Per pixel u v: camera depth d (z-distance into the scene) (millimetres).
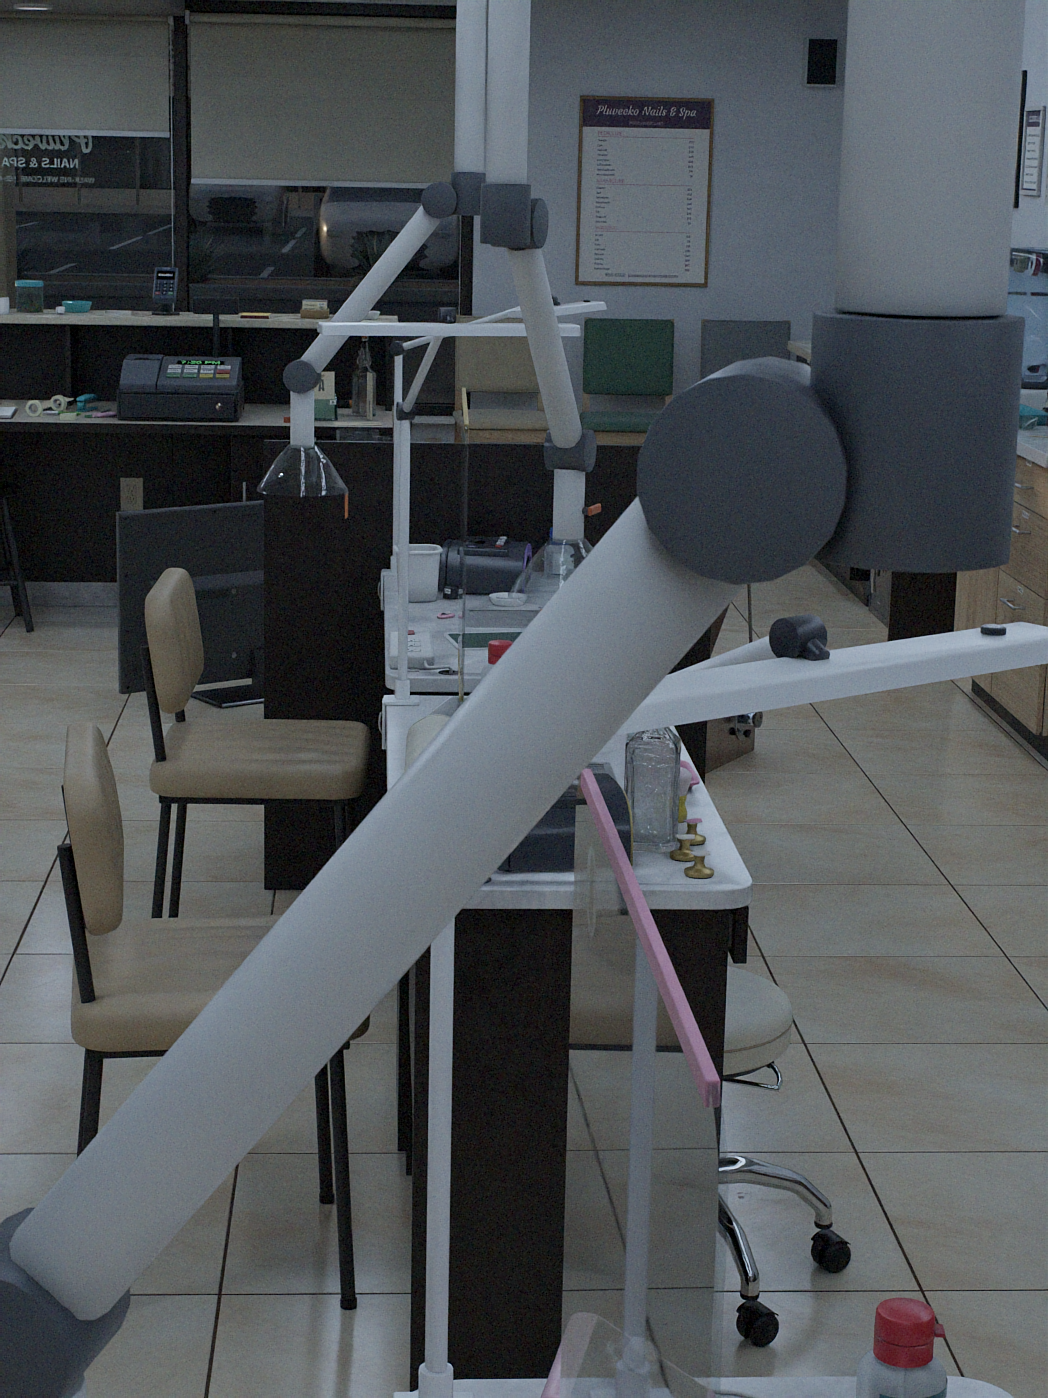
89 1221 856
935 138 714
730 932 3289
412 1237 3311
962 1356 3588
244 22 11461
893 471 731
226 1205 4044
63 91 11511
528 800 794
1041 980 5236
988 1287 3809
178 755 4965
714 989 3257
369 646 5637
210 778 4890
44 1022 4861
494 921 3220
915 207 719
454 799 794
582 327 11822
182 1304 3697
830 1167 4247
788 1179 3800
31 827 6230
